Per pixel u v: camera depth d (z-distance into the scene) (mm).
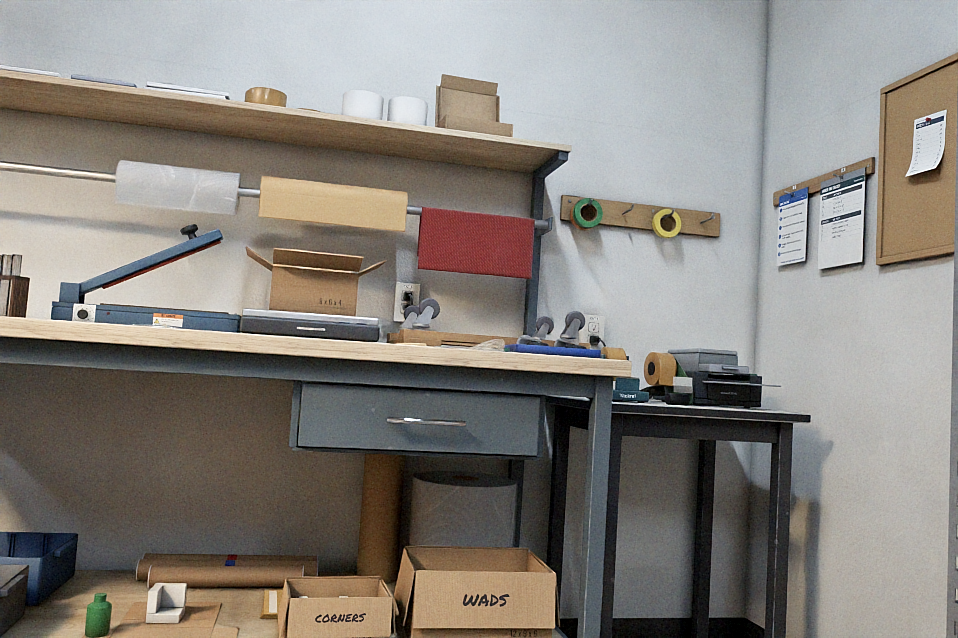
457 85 2357
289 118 2094
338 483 2317
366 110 2188
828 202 2303
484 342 1842
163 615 1730
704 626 2475
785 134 2569
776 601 2095
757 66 2707
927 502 1879
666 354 2164
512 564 1957
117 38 2248
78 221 2198
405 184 2411
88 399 2179
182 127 2239
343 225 2137
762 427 2125
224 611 1849
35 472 2139
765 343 2588
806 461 2334
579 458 2487
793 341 2441
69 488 2156
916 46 2029
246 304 2287
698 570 2489
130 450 2196
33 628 1658
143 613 1789
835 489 2200
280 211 2103
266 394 2285
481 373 1694
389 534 2181
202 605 1873
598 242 2541
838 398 2217
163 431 2217
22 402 2142
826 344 2286
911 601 1903
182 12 2292
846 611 2119
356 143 2288
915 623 1886
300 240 2331
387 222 2166
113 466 2184
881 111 2112
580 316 1932
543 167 2370
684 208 2616
